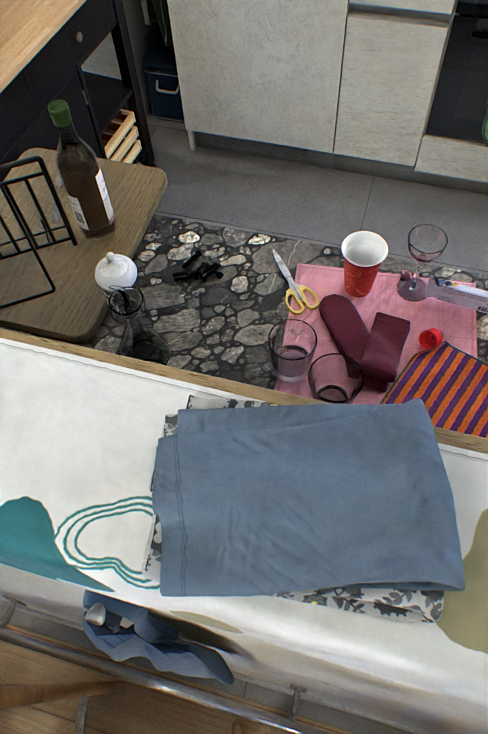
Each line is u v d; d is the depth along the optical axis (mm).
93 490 700
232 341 1120
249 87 2345
